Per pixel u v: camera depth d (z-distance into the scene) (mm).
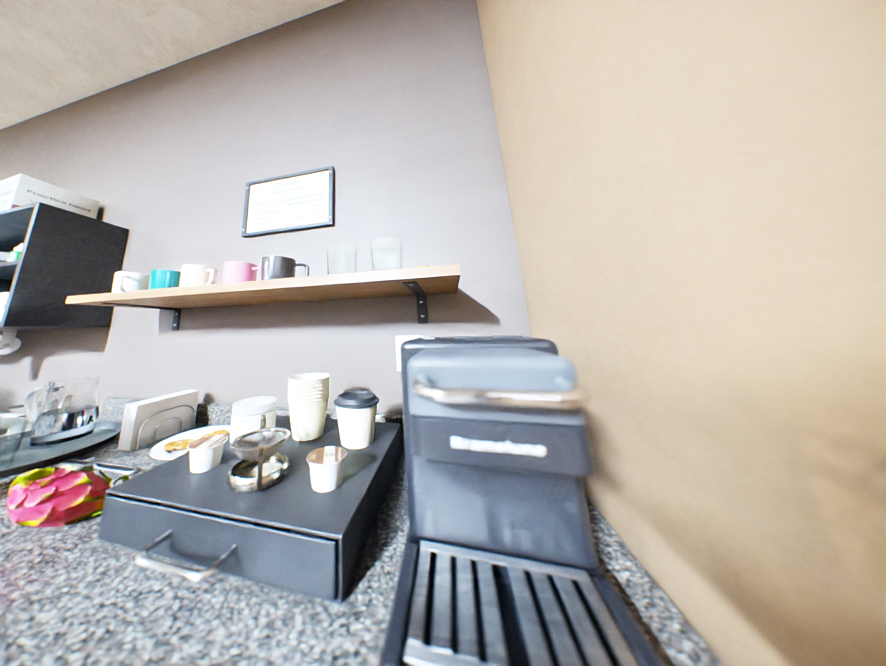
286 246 785
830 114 113
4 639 212
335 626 216
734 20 144
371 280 448
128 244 981
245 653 199
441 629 187
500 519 255
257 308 765
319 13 970
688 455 200
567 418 174
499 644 178
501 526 254
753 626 164
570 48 307
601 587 218
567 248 362
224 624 219
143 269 930
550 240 416
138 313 891
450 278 440
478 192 661
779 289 136
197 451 359
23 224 903
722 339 167
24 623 223
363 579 256
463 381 196
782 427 140
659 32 190
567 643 177
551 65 357
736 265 154
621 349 267
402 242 687
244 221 829
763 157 137
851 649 122
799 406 132
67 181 1188
